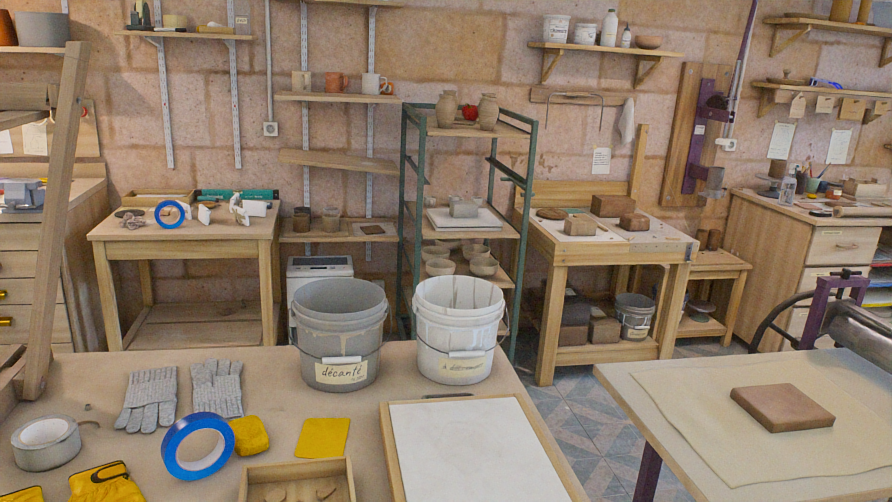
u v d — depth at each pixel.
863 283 1.532
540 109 3.090
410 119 2.770
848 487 1.026
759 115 3.326
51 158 1.063
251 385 1.271
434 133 2.363
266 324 2.561
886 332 1.409
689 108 3.206
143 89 2.686
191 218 2.535
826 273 2.986
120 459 1.020
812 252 2.921
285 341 3.194
